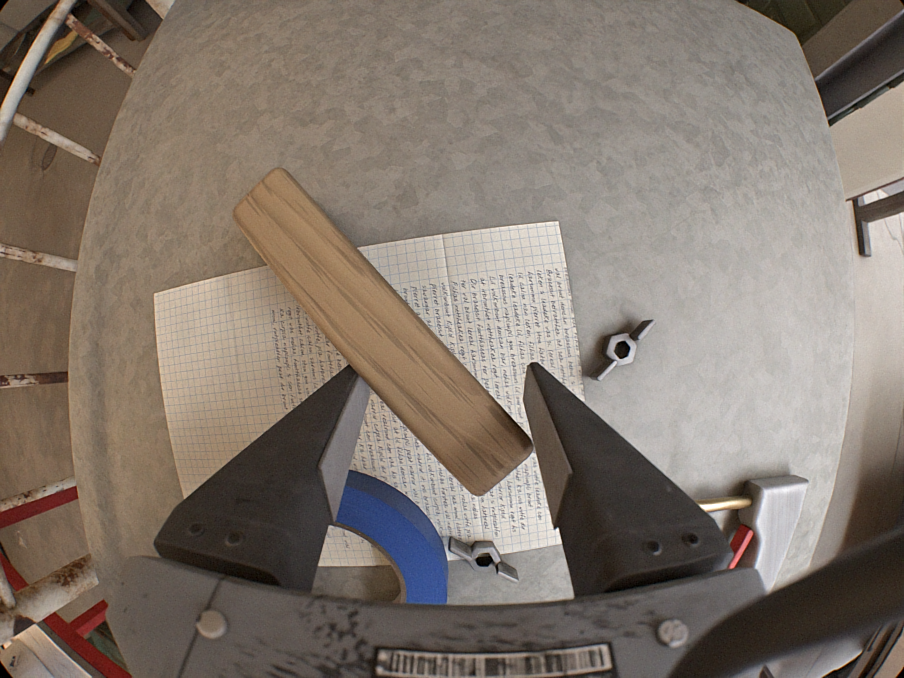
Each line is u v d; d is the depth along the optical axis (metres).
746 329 0.207
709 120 0.209
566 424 0.123
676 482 0.205
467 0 0.213
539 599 0.205
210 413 0.209
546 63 0.212
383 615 0.056
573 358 0.207
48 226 1.042
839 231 0.206
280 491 0.089
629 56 0.211
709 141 0.209
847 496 0.974
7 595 0.109
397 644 0.051
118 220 0.214
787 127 0.209
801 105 0.209
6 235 1.051
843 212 0.207
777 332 0.206
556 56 0.212
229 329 0.210
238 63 0.215
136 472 0.210
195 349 0.210
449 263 0.209
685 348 0.207
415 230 0.210
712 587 0.056
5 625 0.088
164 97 0.216
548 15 0.212
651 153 0.209
